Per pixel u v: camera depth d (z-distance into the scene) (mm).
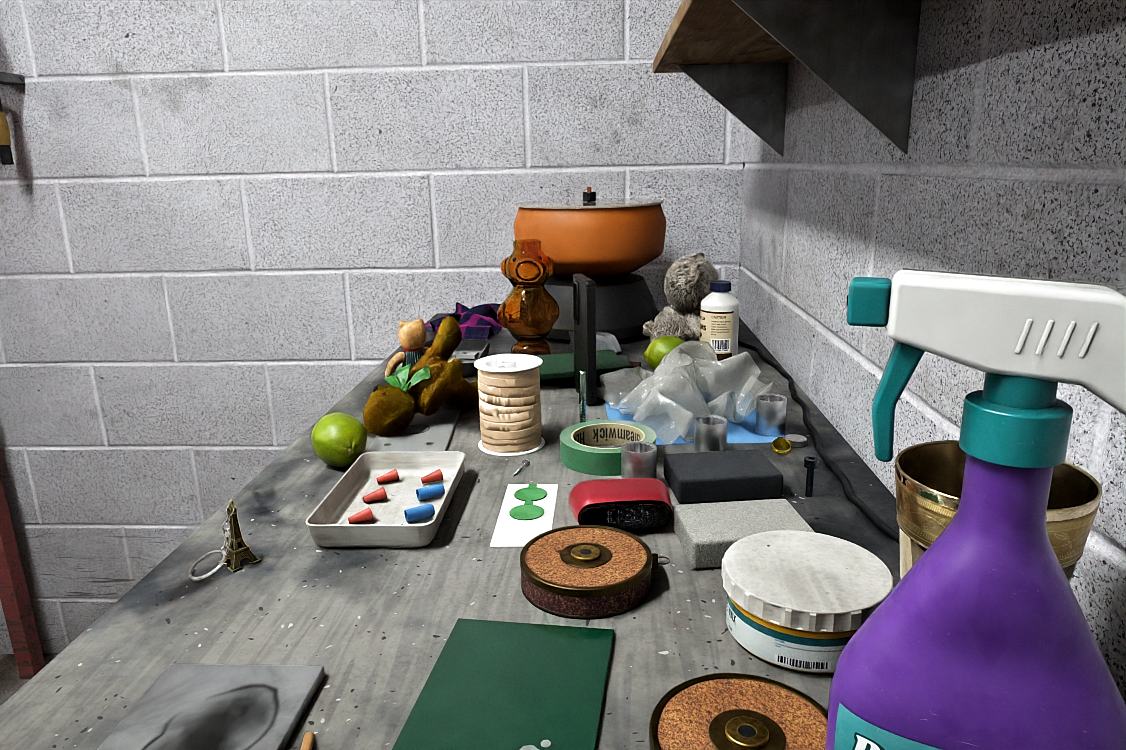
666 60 1126
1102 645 440
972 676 278
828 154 974
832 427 916
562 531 622
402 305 1686
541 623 539
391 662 500
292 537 673
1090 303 243
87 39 1569
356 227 1645
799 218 1119
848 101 709
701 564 602
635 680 478
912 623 289
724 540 600
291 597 579
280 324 1712
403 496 746
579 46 1525
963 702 279
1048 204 490
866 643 304
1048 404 259
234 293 1698
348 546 648
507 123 1572
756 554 528
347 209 1636
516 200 1612
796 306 1153
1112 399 248
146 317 1724
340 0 1525
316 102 1580
